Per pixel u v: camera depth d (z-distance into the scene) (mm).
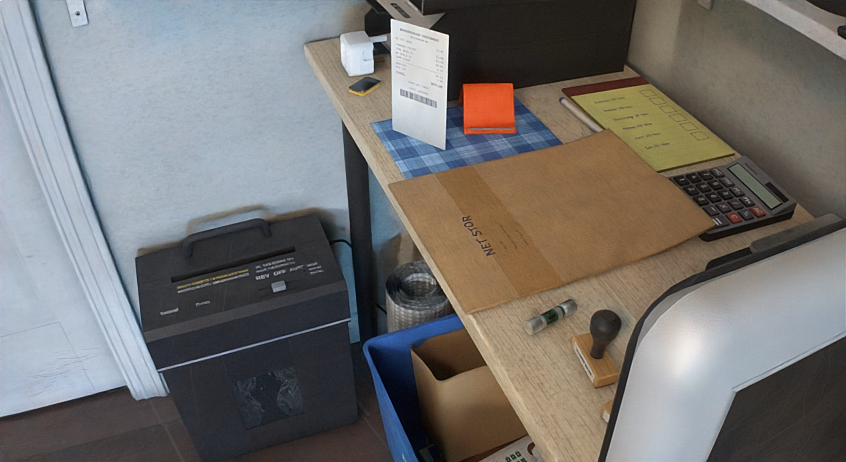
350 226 1251
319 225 1230
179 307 1070
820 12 544
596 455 503
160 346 1042
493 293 629
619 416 120
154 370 1358
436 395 1130
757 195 736
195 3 953
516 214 717
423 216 713
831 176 715
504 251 671
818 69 693
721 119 873
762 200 729
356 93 923
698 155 815
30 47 873
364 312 1387
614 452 125
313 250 1179
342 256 1388
